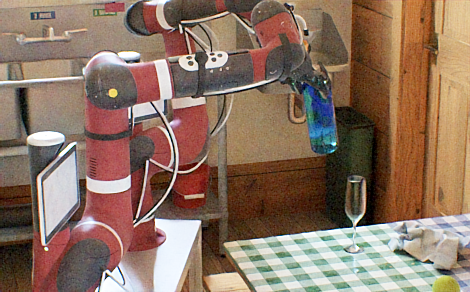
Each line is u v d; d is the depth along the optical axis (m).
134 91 2.200
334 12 4.954
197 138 3.155
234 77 2.241
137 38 4.683
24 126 4.685
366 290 2.630
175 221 3.409
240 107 4.956
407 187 4.685
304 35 2.519
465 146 4.279
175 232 3.315
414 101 4.570
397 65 4.529
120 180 2.432
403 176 4.663
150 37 4.699
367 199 4.899
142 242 3.196
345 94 5.094
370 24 4.825
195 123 3.165
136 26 3.009
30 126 4.271
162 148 3.073
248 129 5.001
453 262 2.762
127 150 2.438
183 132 3.134
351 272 2.738
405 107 4.566
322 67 2.772
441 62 4.407
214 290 3.305
